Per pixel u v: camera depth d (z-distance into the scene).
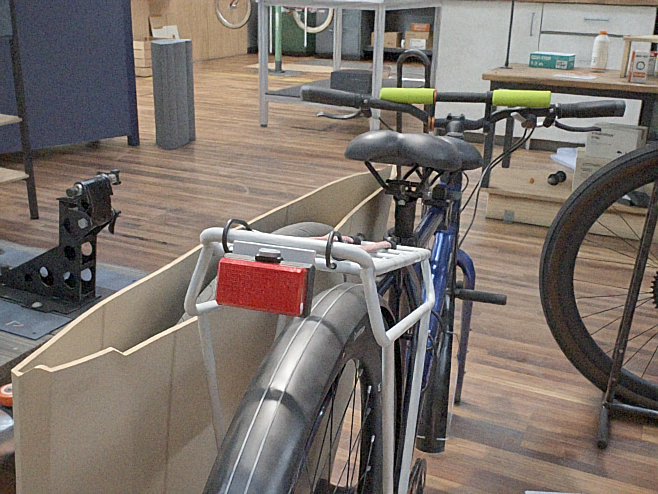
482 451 1.625
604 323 2.251
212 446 0.779
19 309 1.833
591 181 1.635
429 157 0.894
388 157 0.963
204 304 0.590
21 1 3.728
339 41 5.847
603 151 3.071
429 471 1.554
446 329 1.523
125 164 3.981
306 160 4.162
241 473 0.502
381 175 1.195
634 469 1.576
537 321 2.254
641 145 3.077
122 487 0.659
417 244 1.039
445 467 1.568
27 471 0.600
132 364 0.614
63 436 0.584
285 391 0.552
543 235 3.021
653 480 1.543
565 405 1.809
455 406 1.794
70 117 4.068
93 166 3.924
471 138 4.745
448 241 1.552
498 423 1.729
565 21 4.237
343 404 1.261
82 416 0.590
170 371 0.666
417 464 1.164
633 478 1.548
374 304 0.518
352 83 5.075
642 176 1.592
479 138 4.723
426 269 0.811
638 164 1.580
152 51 4.264
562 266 1.730
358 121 5.330
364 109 1.616
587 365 1.780
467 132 4.744
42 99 3.933
